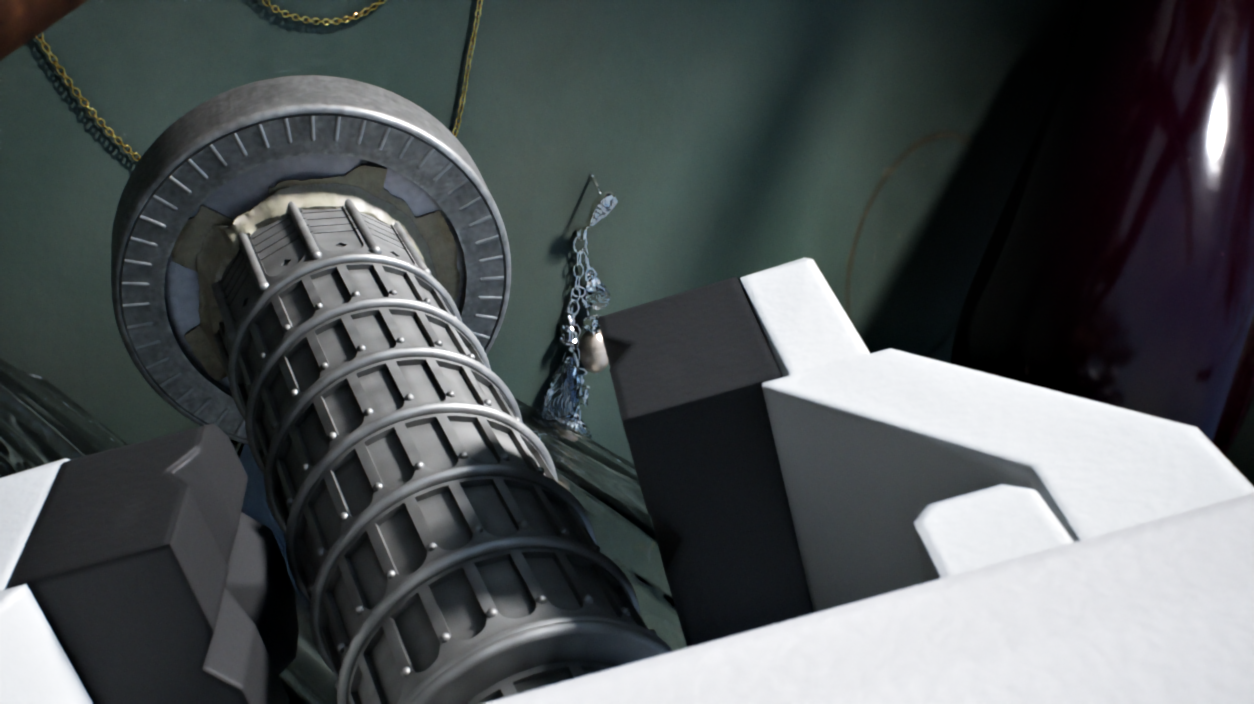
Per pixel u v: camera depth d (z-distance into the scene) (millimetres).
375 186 130
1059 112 384
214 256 127
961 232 422
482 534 89
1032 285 358
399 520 92
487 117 285
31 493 90
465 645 81
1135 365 344
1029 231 366
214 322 129
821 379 79
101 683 84
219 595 87
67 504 88
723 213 345
